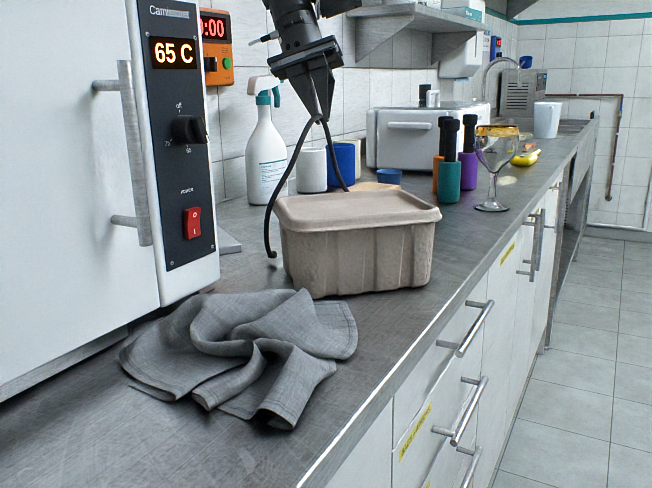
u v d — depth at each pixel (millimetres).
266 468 386
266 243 770
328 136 800
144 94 522
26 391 489
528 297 1669
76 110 460
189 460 396
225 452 404
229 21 1131
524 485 1623
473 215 1066
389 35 1655
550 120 2338
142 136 529
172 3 536
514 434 1853
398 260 682
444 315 651
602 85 3764
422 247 685
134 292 542
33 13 417
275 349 497
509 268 1281
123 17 490
